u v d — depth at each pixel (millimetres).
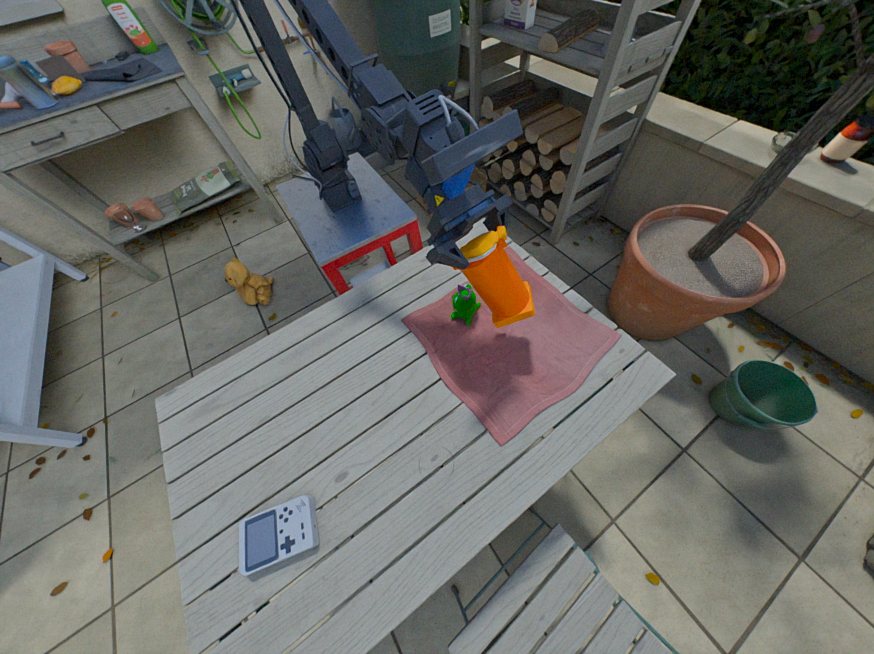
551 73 1604
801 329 1265
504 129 315
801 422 946
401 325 649
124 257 1646
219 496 502
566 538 637
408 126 345
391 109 390
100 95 1211
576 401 534
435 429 529
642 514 1019
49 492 1223
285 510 462
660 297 1042
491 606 591
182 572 452
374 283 717
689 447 1114
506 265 438
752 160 1094
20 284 1552
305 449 530
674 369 1268
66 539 1128
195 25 1515
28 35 1280
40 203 1330
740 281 1016
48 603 1031
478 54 1429
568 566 613
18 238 1586
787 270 1198
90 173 1710
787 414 1032
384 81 388
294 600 423
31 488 1237
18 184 1258
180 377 1454
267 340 658
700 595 905
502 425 520
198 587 440
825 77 1115
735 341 1310
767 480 1039
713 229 975
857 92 626
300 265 1781
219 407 585
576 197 1572
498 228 424
